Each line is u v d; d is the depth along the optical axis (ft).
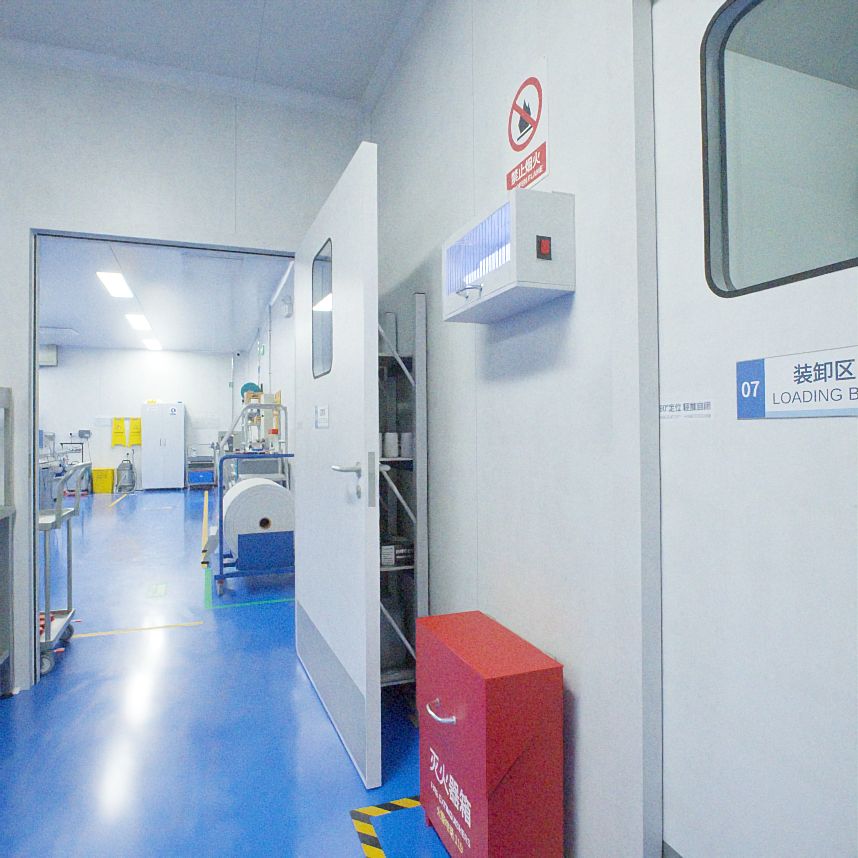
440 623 5.597
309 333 8.969
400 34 8.613
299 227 10.212
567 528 4.797
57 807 5.917
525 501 5.432
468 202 6.599
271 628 11.445
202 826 5.637
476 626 5.501
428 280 7.803
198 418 41.579
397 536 8.544
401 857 5.213
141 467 40.258
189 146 9.607
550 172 5.016
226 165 9.805
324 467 8.023
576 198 4.663
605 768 4.331
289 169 10.167
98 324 31.252
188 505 31.271
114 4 7.939
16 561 8.667
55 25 8.326
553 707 4.519
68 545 10.846
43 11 8.039
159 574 15.899
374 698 6.237
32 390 8.927
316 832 5.551
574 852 4.697
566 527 4.810
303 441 9.435
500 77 5.864
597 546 4.426
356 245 6.517
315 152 10.329
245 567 14.021
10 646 8.426
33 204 8.822
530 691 4.451
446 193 7.206
